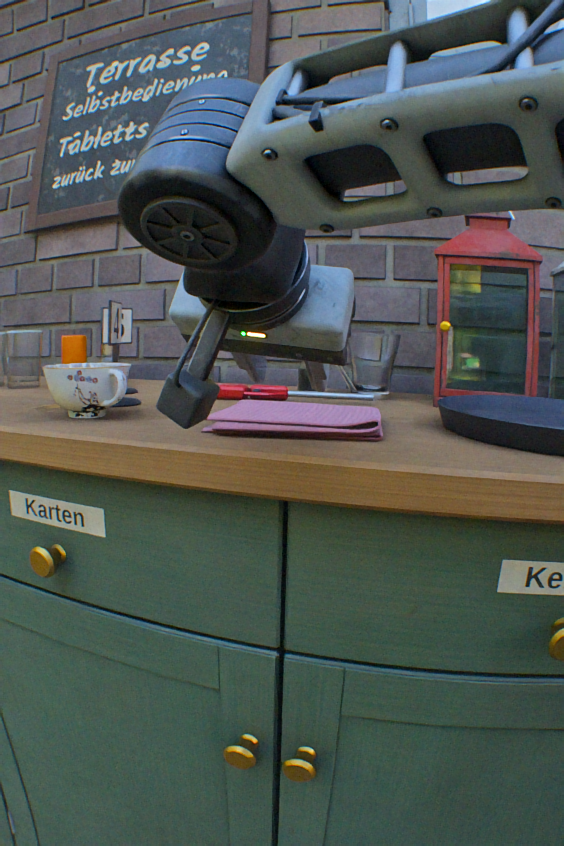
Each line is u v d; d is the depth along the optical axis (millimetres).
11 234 1152
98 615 497
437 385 715
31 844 656
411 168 163
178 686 487
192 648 469
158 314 1059
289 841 486
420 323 923
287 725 454
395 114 143
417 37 157
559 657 343
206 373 291
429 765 423
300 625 436
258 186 190
